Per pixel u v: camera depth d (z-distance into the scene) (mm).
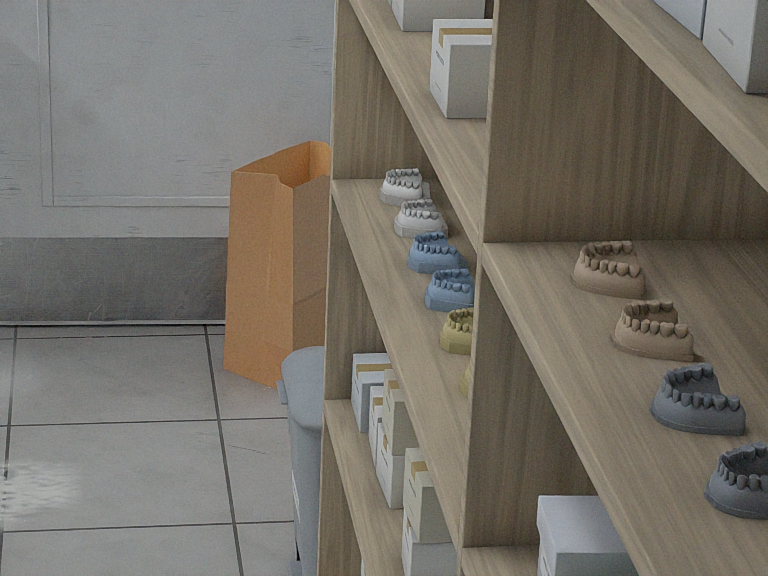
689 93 1065
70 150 3930
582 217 1642
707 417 1318
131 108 3909
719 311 1520
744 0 1034
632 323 1435
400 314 2235
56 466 3519
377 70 2603
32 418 3691
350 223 2500
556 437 1723
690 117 1620
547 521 1644
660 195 1644
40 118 3893
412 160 2661
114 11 3827
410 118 1992
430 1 2238
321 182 3763
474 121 1944
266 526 3351
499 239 1638
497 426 1710
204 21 3855
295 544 3192
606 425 1327
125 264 4040
